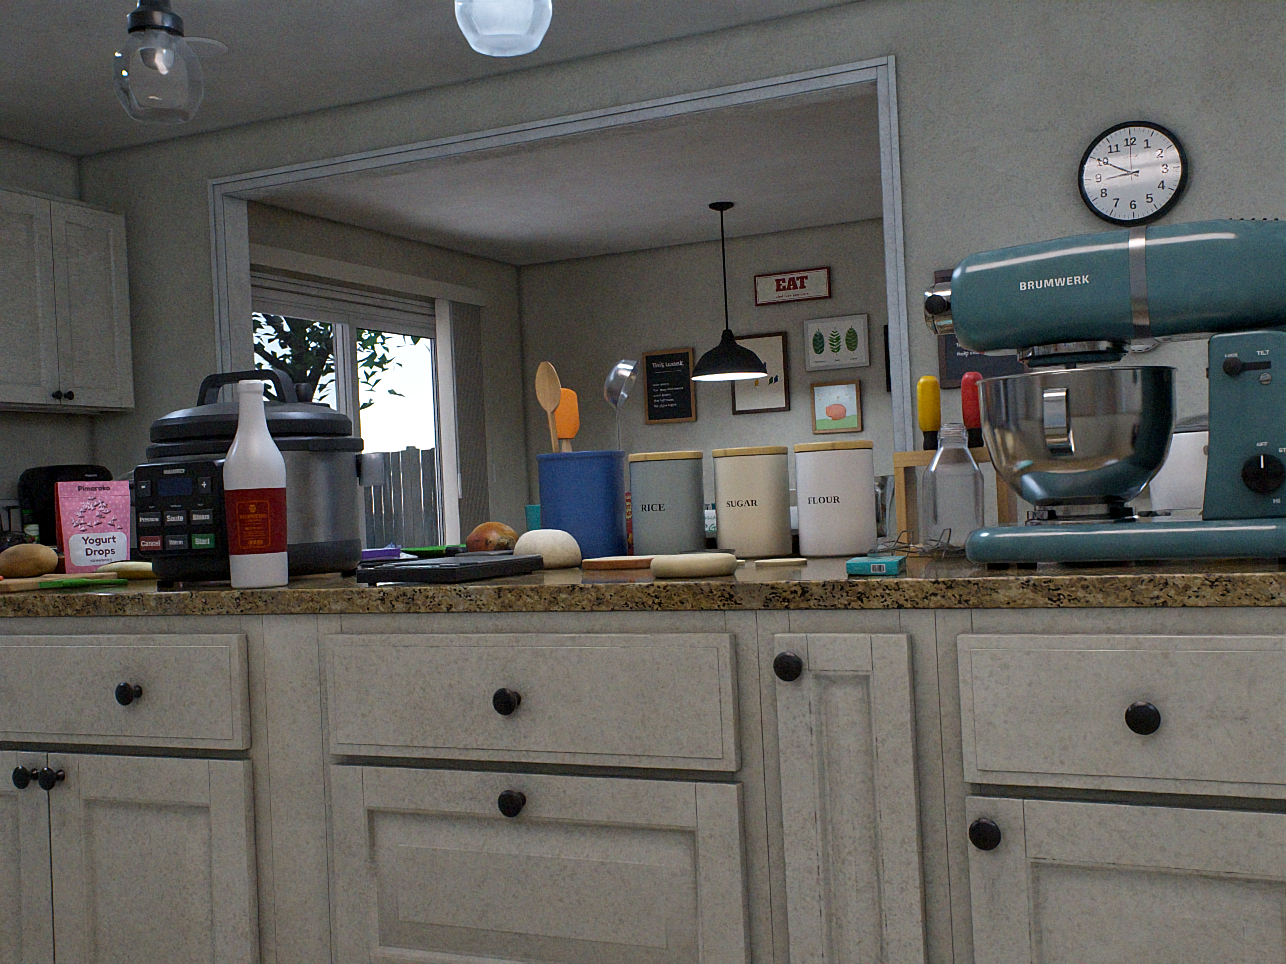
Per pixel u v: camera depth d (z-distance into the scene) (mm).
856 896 1483
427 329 7729
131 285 5408
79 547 2426
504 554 2237
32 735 2004
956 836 1456
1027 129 3947
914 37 4082
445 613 1725
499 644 1668
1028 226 3949
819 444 1962
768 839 1545
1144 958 1360
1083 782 1381
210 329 5243
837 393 7636
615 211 7016
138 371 5400
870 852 1483
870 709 1476
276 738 1841
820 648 1495
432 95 4803
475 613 1706
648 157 5926
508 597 1679
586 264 8311
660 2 4071
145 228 5373
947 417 4055
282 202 6465
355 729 1759
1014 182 3964
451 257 7860
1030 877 1406
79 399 5046
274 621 1840
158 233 5345
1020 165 3956
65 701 1974
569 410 2274
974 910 1429
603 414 8277
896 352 4107
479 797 1683
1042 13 3926
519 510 8396
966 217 4023
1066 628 1405
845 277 7625
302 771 1823
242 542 1882
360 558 2131
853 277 7606
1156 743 1350
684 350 8022
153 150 5349
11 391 4789
